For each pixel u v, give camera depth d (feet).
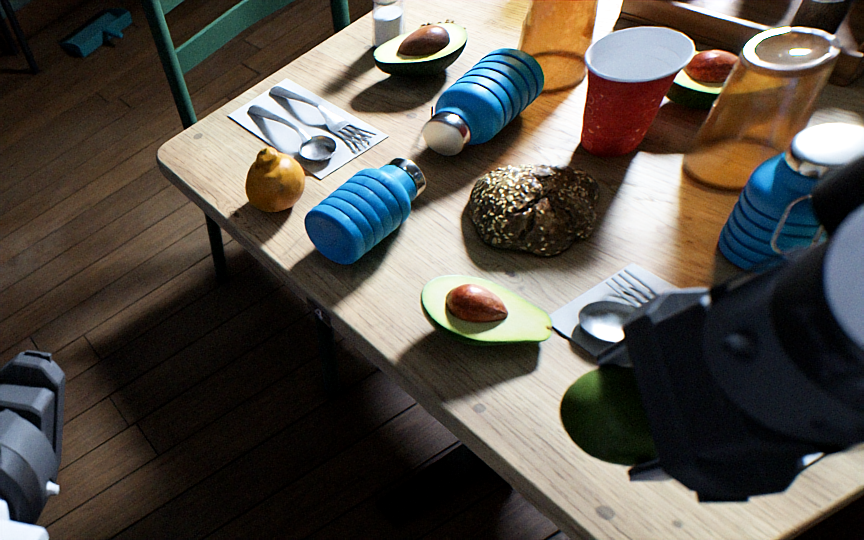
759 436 1.107
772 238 1.795
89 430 5.436
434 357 2.169
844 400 0.935
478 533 4.011
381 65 2.859
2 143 8.297
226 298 5.684
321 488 4.498
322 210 2.373
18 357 1.866
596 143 2.327
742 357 1.050
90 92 8.221
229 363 5.320
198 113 7.229
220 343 5.449
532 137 2.512
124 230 6.614
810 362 0.944
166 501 4.847
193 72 7.675
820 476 1.643
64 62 8.849
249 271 5.757
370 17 3.250
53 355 6.030
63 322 6.215
